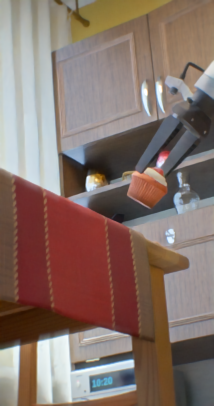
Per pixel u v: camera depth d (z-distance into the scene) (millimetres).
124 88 3186
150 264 1568
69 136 3262
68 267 1268
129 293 1393
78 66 3329
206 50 3042
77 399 2897
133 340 1541
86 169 3413
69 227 1297
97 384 2873
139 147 3276
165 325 1556
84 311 1277
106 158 3346
